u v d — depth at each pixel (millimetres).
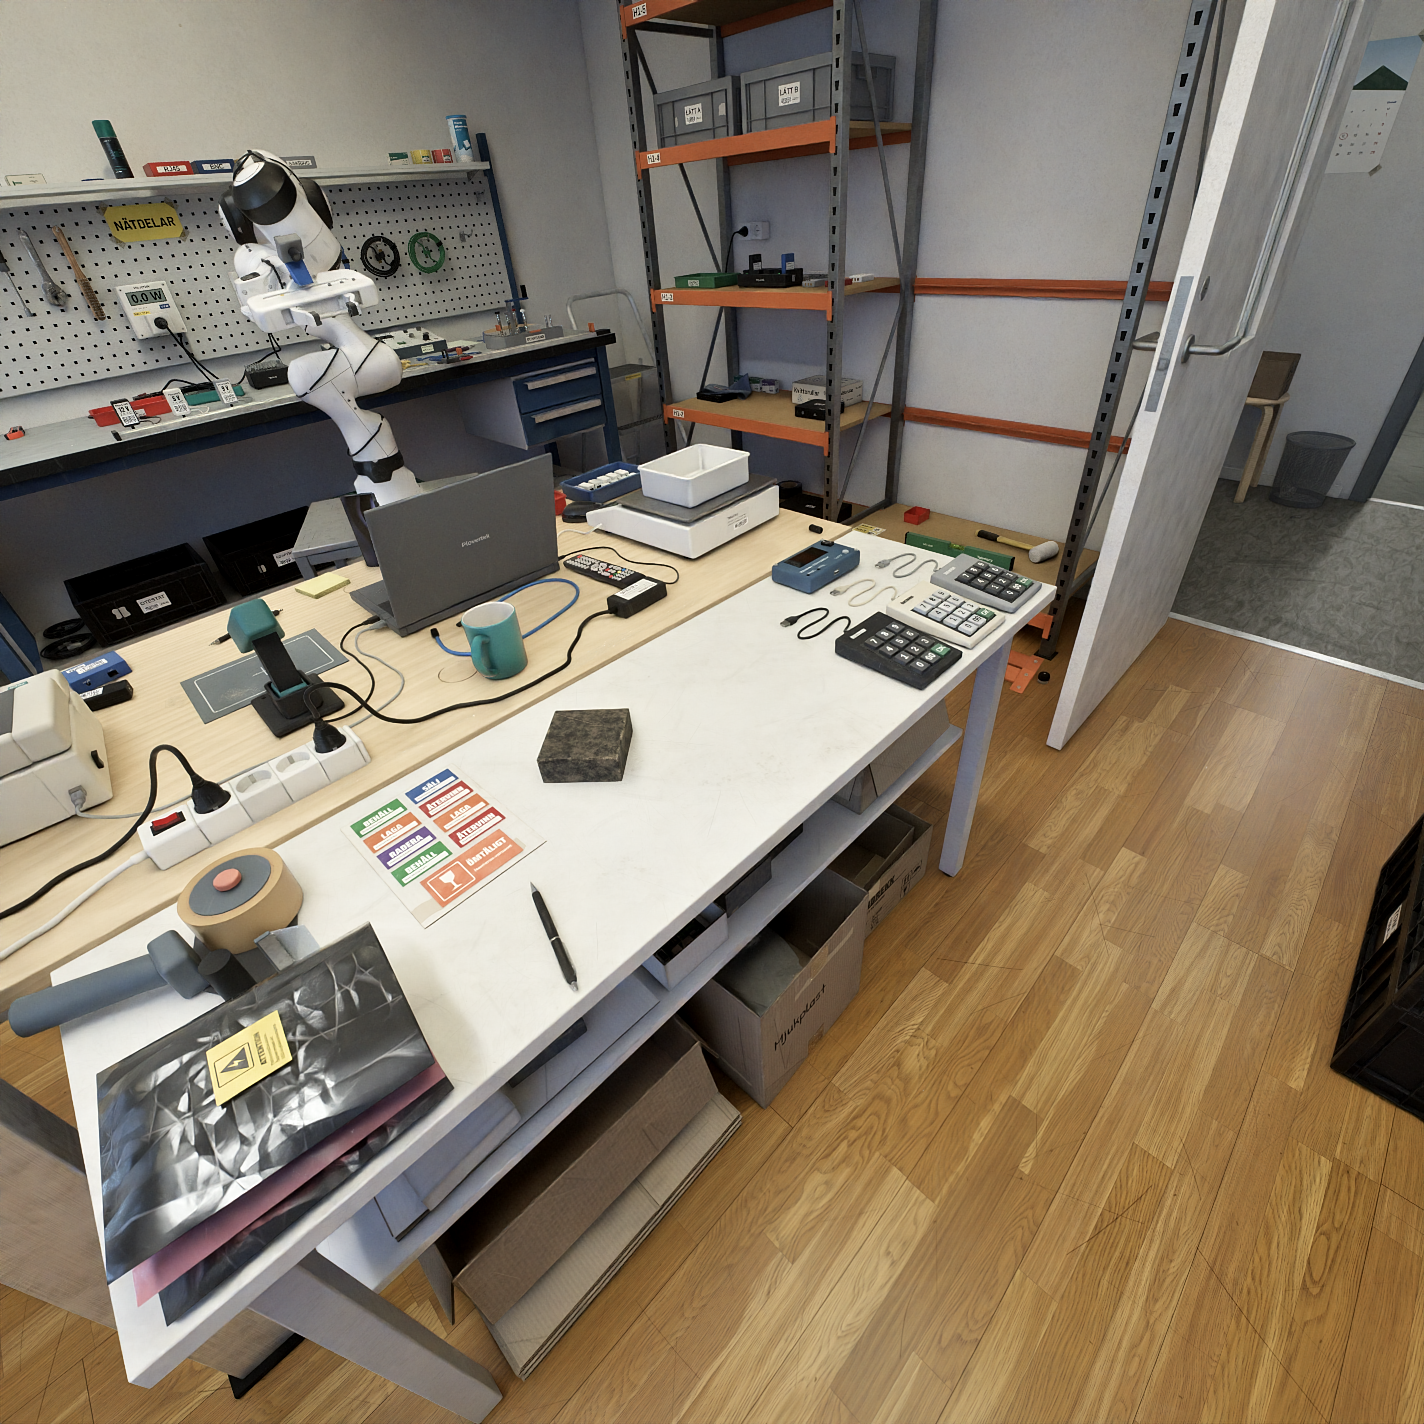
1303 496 3197
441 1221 752
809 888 1296
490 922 672
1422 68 2406
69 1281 689
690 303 2629
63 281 2120
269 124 2350
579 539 1454
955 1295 967
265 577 2506
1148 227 1554
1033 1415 860
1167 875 1528
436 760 883
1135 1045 1233
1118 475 2280
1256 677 2094
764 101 2143
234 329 2480
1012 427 2441
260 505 2786
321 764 840
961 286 2321
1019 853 1611
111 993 595
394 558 1055
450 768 866
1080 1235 1012
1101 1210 1035
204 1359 863
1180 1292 948
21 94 1927
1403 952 1104
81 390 2272
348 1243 740
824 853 1146
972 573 1139
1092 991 1323
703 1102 1070
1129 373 2120
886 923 1483
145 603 2278
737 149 2187
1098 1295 953
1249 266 1422
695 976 979
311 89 2392
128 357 2302
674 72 2732
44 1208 643
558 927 662
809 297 2258
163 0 2053
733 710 926
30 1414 914
